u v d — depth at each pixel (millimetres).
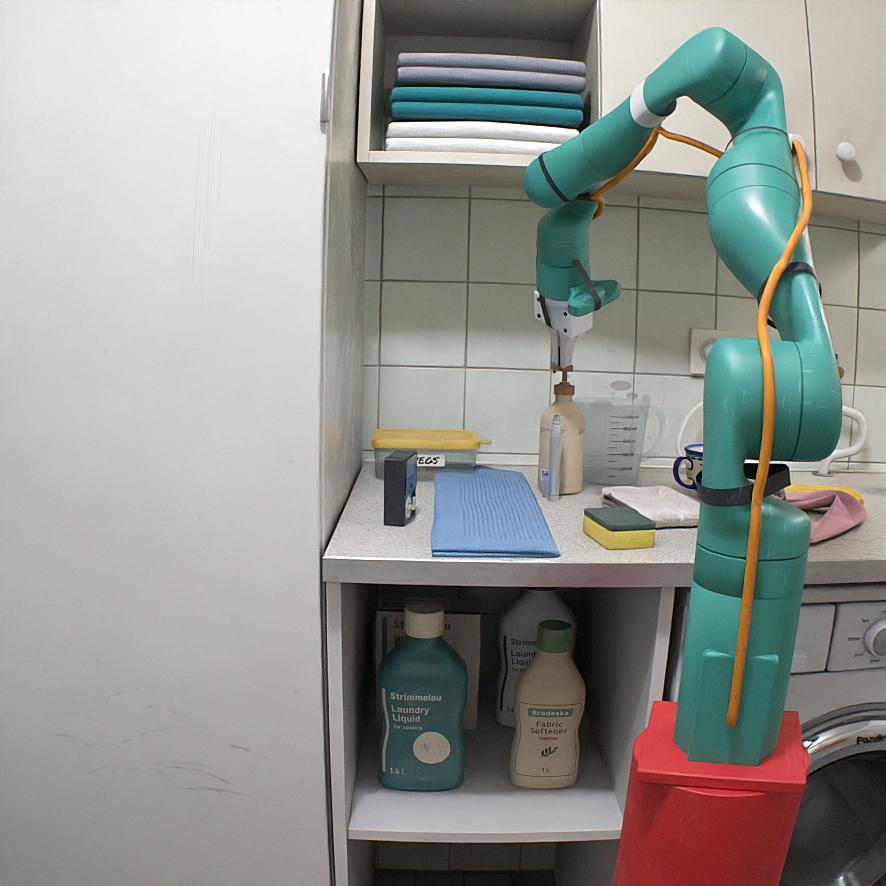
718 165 762
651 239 1592
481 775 1334
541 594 1468
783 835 660
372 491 1407
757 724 653
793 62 1248
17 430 1044
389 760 1272
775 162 737
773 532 631
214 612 1083
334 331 1153
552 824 1189
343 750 1125
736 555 643
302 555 1070
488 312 1615
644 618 1168
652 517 1194
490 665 1728
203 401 1039
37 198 995
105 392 1037
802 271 676
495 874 1803
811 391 611
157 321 1023
